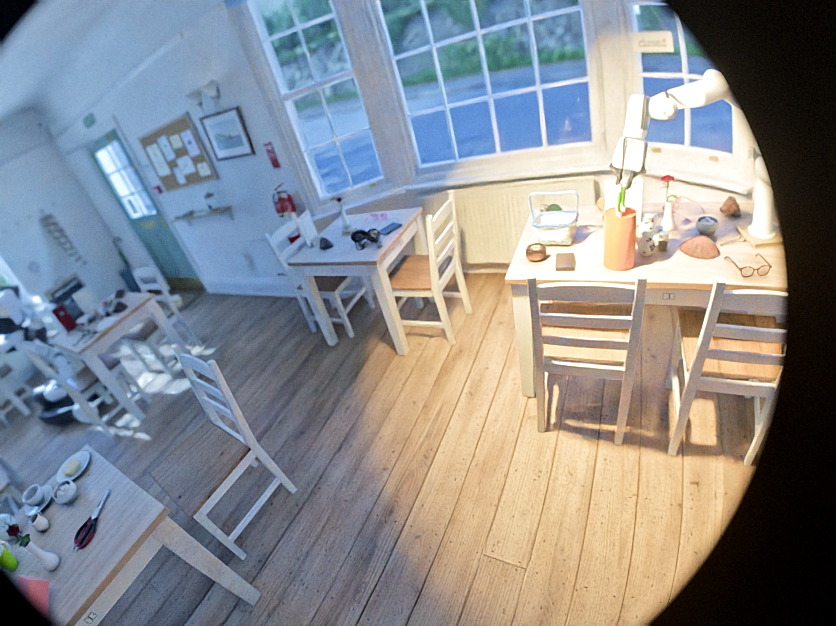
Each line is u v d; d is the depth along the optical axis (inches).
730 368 45.93
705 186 66.31
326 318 107.89
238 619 57.17
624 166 47.54
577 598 45.46
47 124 166.93
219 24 92.16
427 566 56.24
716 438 54.59
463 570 54.02
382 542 61.71
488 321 99.32
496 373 84.10
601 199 68.20
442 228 112.54
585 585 46.41
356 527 65.38
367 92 101.30
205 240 156.29
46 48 101.32
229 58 97.36
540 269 60.60
